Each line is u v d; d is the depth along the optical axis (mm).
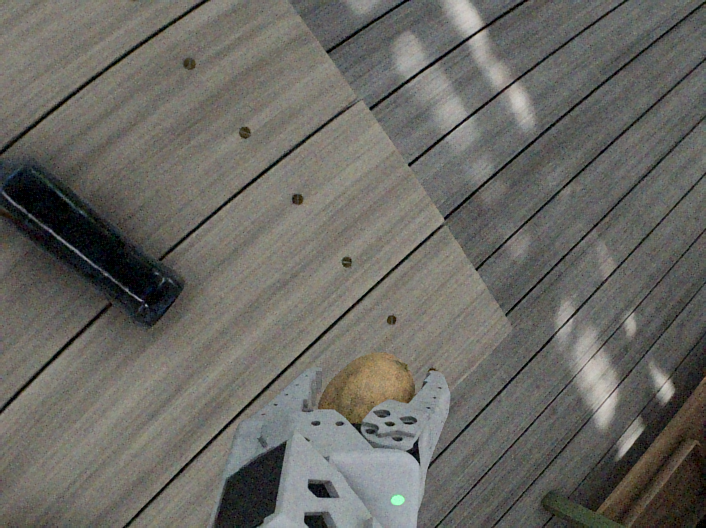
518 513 1651
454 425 1474
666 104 1568
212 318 377
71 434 350
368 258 418
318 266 402
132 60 312
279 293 394
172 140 337
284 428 201
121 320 349
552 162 1426
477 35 1245
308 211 389
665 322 1765
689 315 1815
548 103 1379
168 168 340
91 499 365
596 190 1514
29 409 334
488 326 482
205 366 382
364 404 258
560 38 1349
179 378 375
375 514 203
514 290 1463
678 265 1737
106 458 364
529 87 1343
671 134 1603
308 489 164
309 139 377
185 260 359
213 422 393
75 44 294
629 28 1443
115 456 367
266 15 341
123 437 367
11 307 316
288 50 354
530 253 1460
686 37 1550
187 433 386
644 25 1465
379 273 425
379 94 1178
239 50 340
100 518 371
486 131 1318
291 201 382
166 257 354
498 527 1627
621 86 1475
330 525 167
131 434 369
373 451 191
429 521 1507
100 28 298
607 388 1705
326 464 182
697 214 1731
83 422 352
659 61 1520
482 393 1491
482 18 1239
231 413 398
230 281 376
